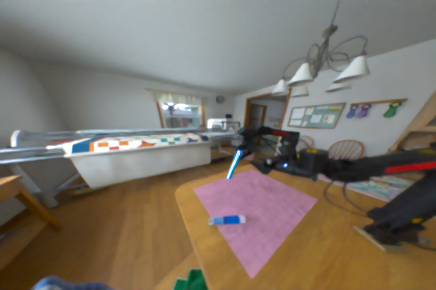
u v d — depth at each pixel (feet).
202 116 10.822
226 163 8.274
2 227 2.999
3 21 3.167
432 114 3.431
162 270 2.284
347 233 1.241
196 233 1.222
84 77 6.075
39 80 5.351
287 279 0.871
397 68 4.253
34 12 2.892
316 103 6.470
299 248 1.087
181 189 2.014
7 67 4.142
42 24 3.252
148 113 8.284
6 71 4.076
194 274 1.424
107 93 6.765
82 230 3.098
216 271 0.913
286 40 3.772
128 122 7.824
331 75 5.730
